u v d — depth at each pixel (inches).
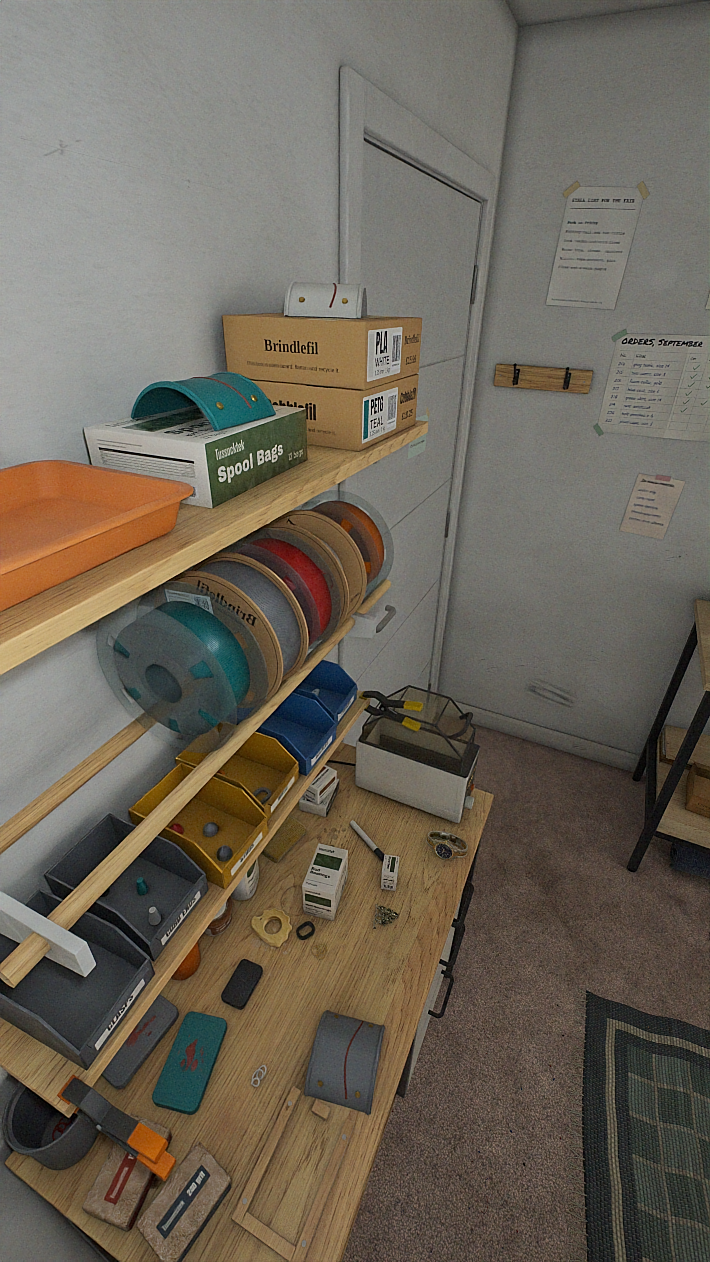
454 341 65.19
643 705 90.32
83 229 21.19
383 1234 48.45
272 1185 28.25
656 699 88.87
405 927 39.92
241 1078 32.05
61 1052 22.06
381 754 47.34
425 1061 59.44
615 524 78.81
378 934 39.43
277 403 28.89
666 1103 56.78
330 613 31.43
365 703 42.20
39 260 19.99
